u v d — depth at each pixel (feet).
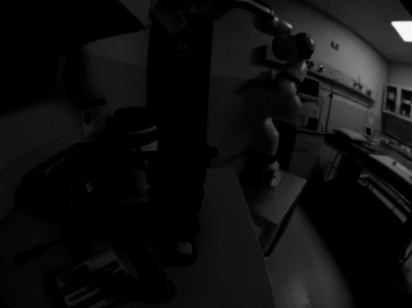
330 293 1.898
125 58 2.575
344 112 5.984
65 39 0.715
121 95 2.743
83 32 0.732
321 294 1.976
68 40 0.760
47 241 0.498
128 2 0.587
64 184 1.007
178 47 3.705
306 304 1.872
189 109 4.411
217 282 0.529
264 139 1.853
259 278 0.535
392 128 5.310
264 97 1.708
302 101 5.146
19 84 0.580
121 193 1.052
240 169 2.539
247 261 0.630
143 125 0.887
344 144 4.354
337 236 3.566
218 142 6.586
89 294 0.303
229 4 1.028
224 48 5.124
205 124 4.587
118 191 1.069
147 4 0.842
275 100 1.578
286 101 1.484
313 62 4.802
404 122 4.105
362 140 4.302
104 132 2.303
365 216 2.744
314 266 2.808
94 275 0.387
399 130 4.654
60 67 1.064
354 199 3.718
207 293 0.477
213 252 0.684
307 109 6.016
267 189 2.025
